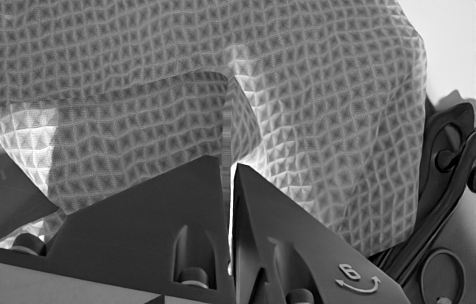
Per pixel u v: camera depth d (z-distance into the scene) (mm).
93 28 192
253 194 112
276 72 187
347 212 198
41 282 61
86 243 74
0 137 161
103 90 188
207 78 175
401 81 181
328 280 85
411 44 185
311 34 189
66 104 164
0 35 188
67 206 164
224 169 130
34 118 159
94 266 69
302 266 89
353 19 189
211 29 185
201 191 105
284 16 189
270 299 74
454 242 211
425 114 213
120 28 189
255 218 100
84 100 168
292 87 186
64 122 163
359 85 178
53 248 70
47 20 191
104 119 170
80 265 68
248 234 99
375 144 198
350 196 179
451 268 210
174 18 184
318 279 84
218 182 113
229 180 129
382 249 193
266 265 83
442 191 212
